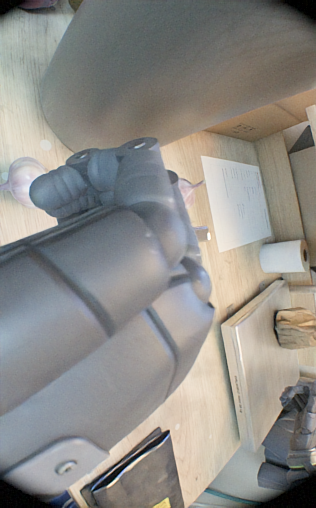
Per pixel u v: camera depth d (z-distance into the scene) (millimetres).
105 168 61
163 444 325
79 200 79
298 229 669
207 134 531
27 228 261
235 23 108
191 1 109
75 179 64
